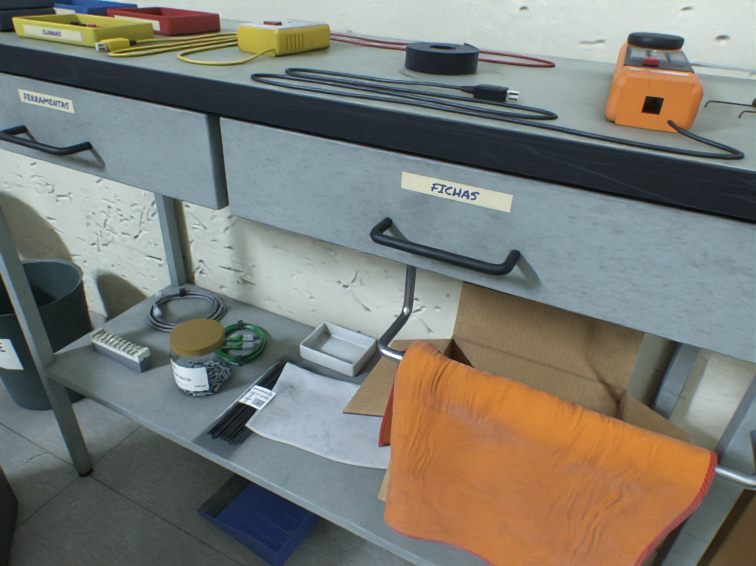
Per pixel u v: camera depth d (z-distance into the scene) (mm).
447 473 476
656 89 366
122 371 952
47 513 1034
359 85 463
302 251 1024
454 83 491
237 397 910
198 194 540
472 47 555
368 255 955
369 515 729
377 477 783
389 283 962
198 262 1184
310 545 1003
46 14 670
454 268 440
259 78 454
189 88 473
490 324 787
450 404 442
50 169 1281
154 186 565
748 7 567
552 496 426
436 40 731
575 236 381
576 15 642
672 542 488
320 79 475
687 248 350
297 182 475
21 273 864
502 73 549
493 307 772
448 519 503
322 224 483
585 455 393
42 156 633
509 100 434
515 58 643
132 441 1194
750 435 402
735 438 412
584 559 450
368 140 415
